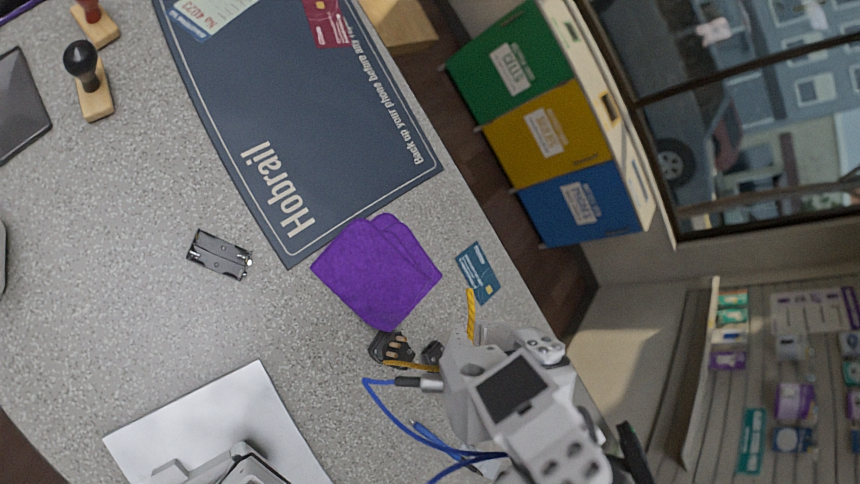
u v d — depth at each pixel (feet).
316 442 0.979
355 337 1.155
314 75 1.112
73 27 0.442
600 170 5.125
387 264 1.265
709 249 5.869
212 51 0.820
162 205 0.725
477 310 1.601
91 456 0.454
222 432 0.749
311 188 1.088
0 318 0.320
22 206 0.390
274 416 0.877
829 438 2.555
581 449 0.318
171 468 0.584
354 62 1.244
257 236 0.946
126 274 0.632
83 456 0.436
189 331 0.754
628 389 5.111
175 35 0.715
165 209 0.732
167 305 0.715
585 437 0.321
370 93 1.294
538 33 4.251
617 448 2.496
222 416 0.760
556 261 7.399
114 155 0.609
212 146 0.846
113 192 0.611
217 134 0.850
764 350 4.132
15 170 0.365
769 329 4.320
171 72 0.728
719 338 4.578
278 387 0.927
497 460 1.481
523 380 0.413
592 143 4.918
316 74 1.118
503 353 0.574
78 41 0.375
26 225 0.401
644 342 5.789
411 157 1.419
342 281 1.124
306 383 0.998
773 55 3.525
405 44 4.650
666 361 5.149
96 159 0.566
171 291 0.729
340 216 1.161
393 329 1.237
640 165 5.619
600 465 0.283
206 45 0.802
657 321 6.042
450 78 5.710
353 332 1.153
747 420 3.449
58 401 0.420
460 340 0.677
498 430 0.359
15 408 0.311
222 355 0.817
